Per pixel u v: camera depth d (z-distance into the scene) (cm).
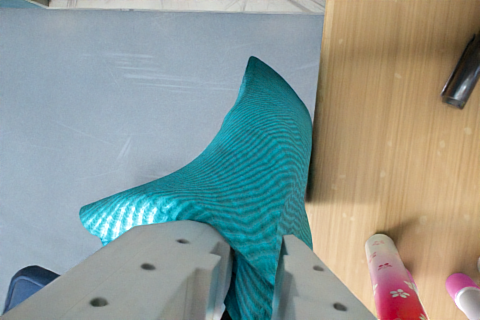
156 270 5.4
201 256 6.0
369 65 17.4
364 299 18.6
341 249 18.6
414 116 17.2
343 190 18.3
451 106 16.4
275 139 9.9
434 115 17.0
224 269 6.7
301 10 78.4
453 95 16.0
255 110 12.5
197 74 96.1
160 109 99.4
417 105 17.1
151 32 97.9
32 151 110.0
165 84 98.4
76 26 102.6
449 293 17.0
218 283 6.8
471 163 16.9
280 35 90.4
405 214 17.7
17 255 115.0
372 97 17.6
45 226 111.6
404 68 17.1
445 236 17.4
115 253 5.7
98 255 5.5
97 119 104.0
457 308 17.6
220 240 6.6
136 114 101.2
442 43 16.7
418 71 17.0
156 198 7.6
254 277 6.2
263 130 10.5
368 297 18.5
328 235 18.7
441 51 16.7
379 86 17.4
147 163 101.9
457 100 15.9
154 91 99.3
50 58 105.5
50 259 112.4
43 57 106.0
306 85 90.2
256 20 91.4
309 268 6.2
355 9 17.3
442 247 17.5
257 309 6.2
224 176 8.8
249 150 9.6
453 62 16.6
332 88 17.9
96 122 104.2
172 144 99.6
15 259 115.4
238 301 7.0
